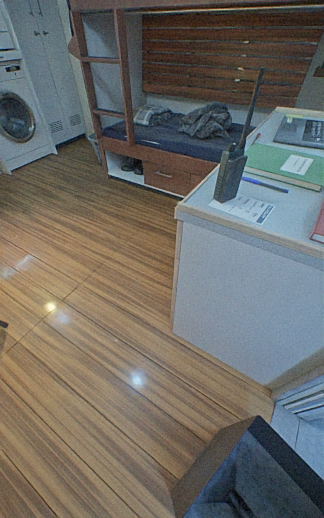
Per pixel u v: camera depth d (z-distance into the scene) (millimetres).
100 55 1657
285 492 592
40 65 2229
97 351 1079
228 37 1606
